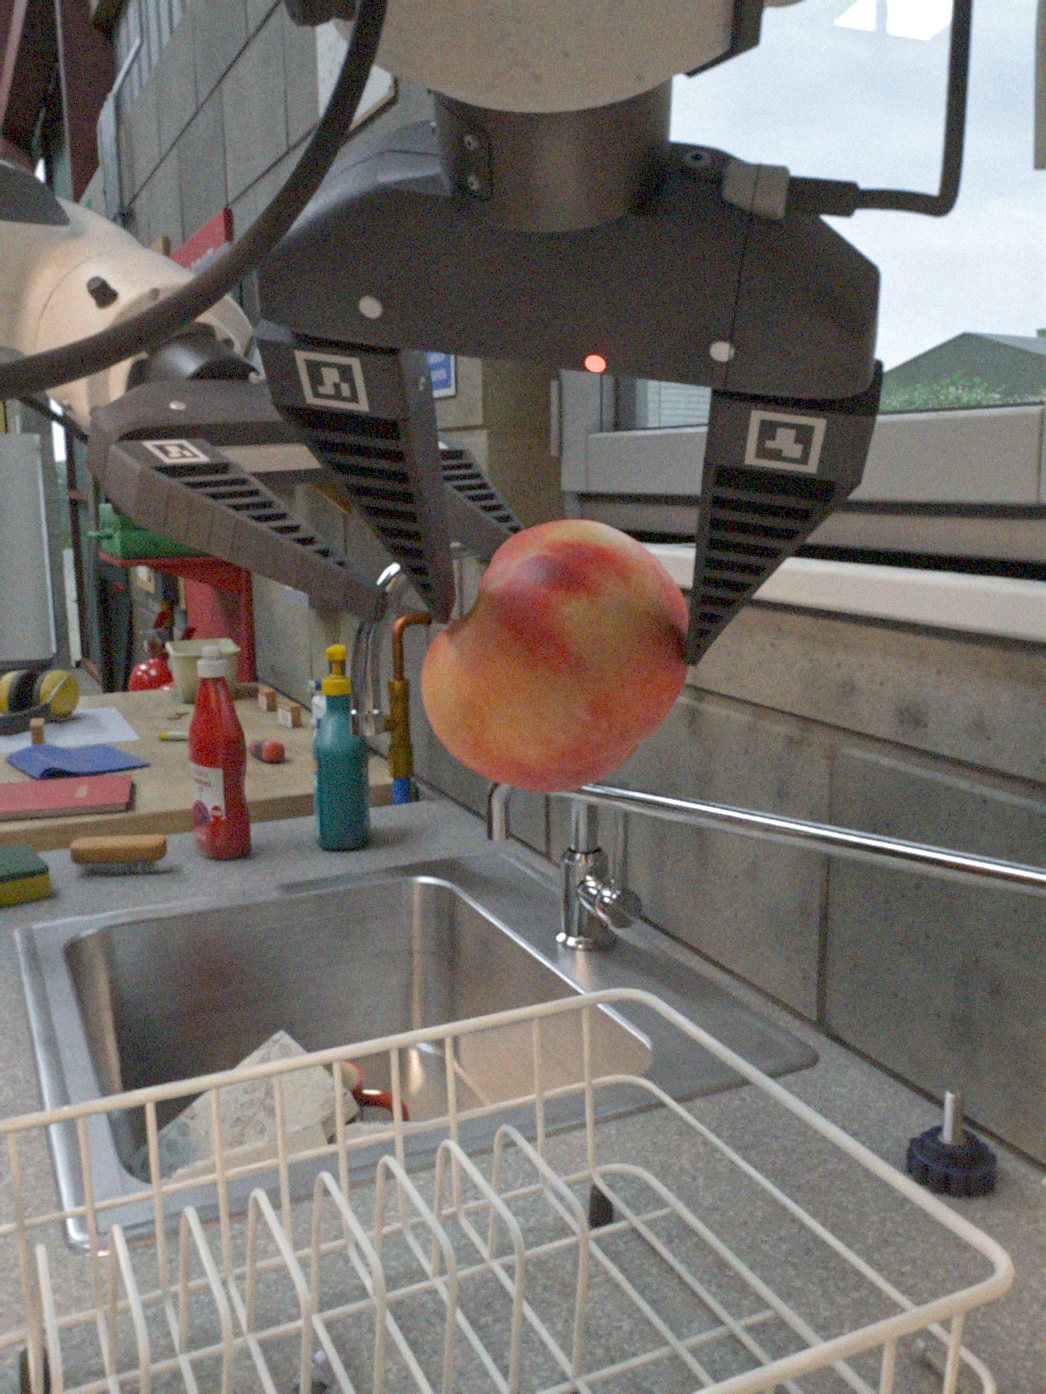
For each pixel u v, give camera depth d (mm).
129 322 161
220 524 436
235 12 2166
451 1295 497
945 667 758
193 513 439
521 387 1367
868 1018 852
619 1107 791
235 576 2438
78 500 8258
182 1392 557
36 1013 941
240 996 1185
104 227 591
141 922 1140
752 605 933
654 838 1097
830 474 314
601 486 1276
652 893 1108
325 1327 598
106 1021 1130
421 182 275
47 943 1085
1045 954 706
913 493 870
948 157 258
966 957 763
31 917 1156
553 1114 787
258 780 1653
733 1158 604
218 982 1175
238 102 2203
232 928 1176
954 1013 776
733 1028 902
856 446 305
